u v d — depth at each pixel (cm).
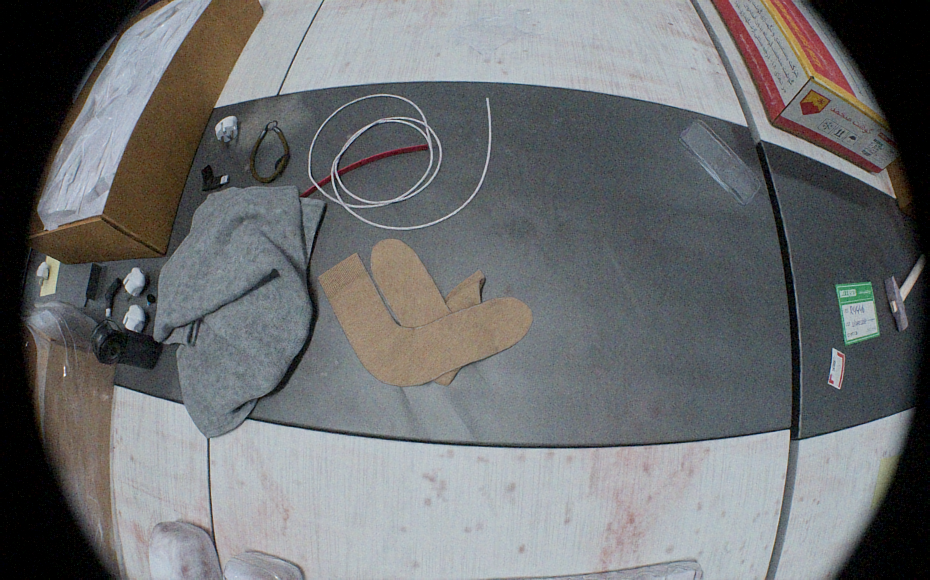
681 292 48.4
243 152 54.0
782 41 43.2
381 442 44.9
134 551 39.5
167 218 49.8
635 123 54.2
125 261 50.6
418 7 60.8
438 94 55.3
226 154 54.1
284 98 56.2
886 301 47.7
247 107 56.3
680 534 41.5
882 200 52.9
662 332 47.3
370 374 46.6
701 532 41.3
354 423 45.4
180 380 45.2
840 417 43.6
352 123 54.4
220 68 54.9
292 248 47.2
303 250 47.9
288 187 50.2
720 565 39.9
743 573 39.2
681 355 46.6
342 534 42.3
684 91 56.1
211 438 44.7
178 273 45.3
